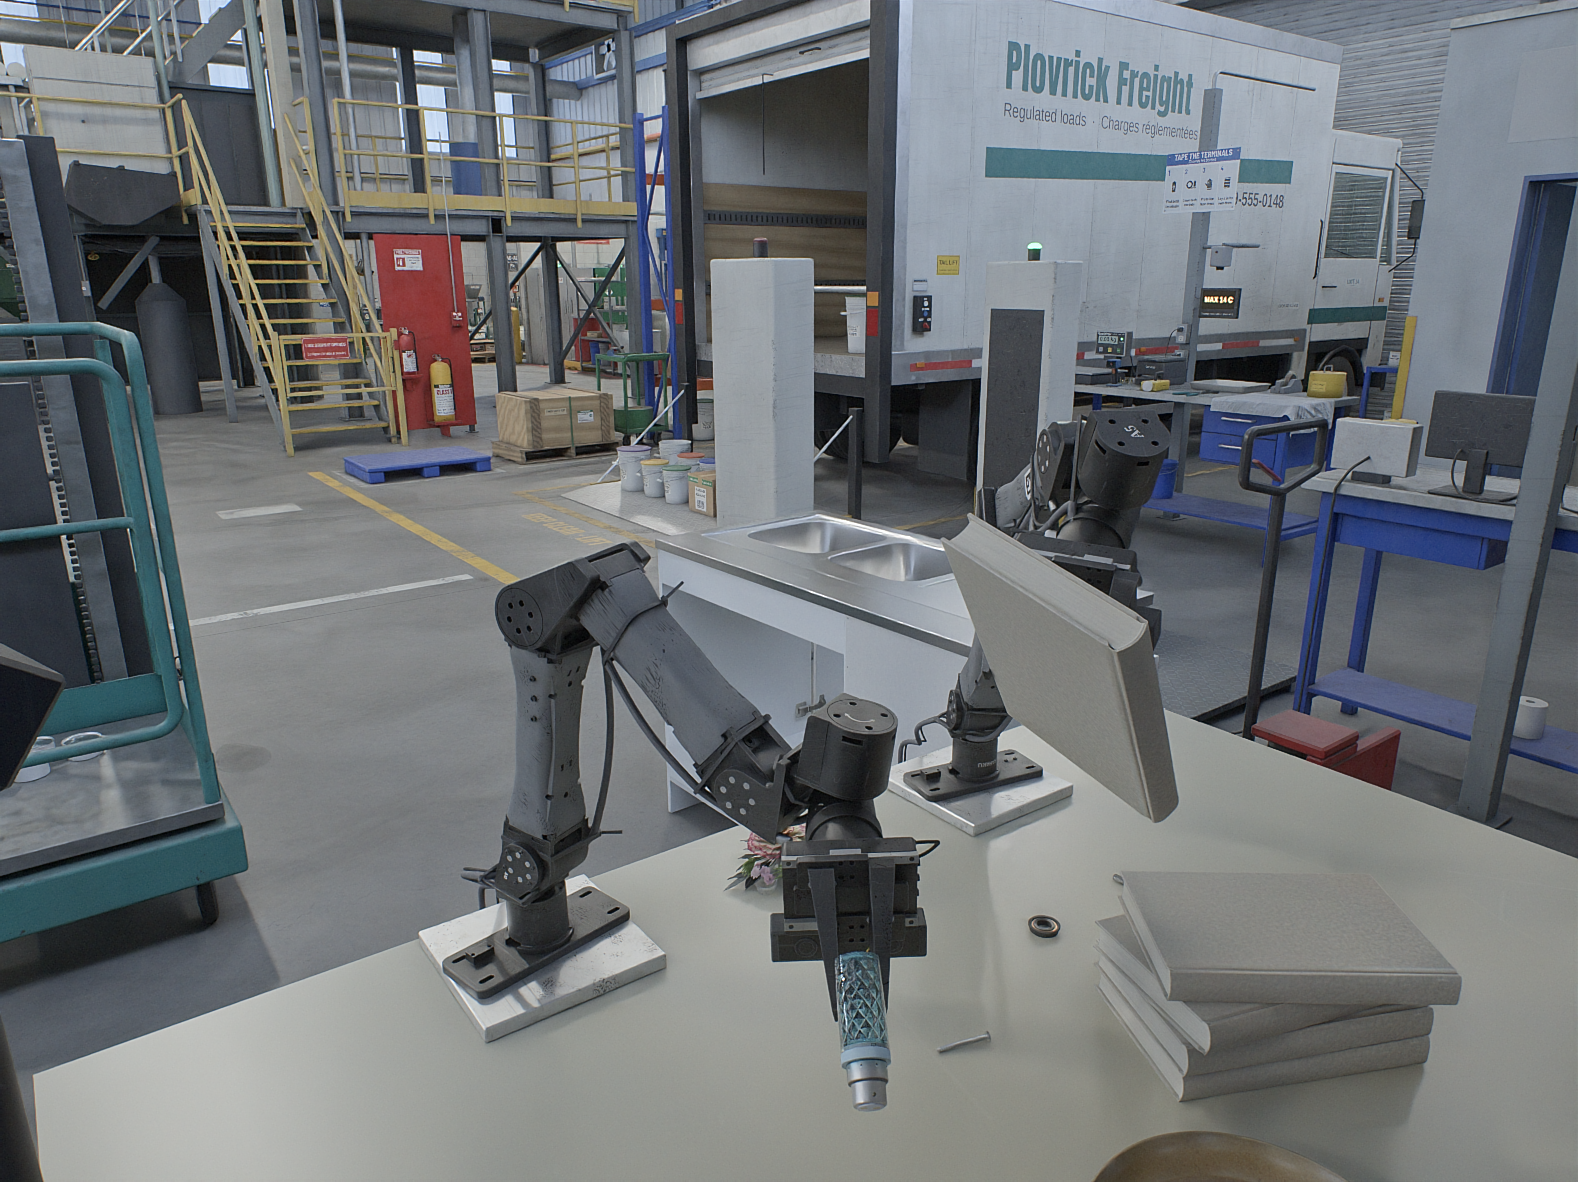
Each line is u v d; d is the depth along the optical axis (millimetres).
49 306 2723
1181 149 7843
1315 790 1467
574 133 12852
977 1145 870
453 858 2974
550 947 1076
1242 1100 916
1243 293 8731
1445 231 6545
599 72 23003
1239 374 10221
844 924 785
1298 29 11304
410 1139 877
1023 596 708
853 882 772
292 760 3581
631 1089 931
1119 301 7810
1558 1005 1034
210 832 2520
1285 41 8294
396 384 10089
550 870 1029
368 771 3499
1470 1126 888
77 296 2810
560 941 1083
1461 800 3174
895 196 6347
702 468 7582
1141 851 1313
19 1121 323
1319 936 941
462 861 2958
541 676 967
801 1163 852
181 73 12065
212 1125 892
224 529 6877
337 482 8440
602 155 23829
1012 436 5284
